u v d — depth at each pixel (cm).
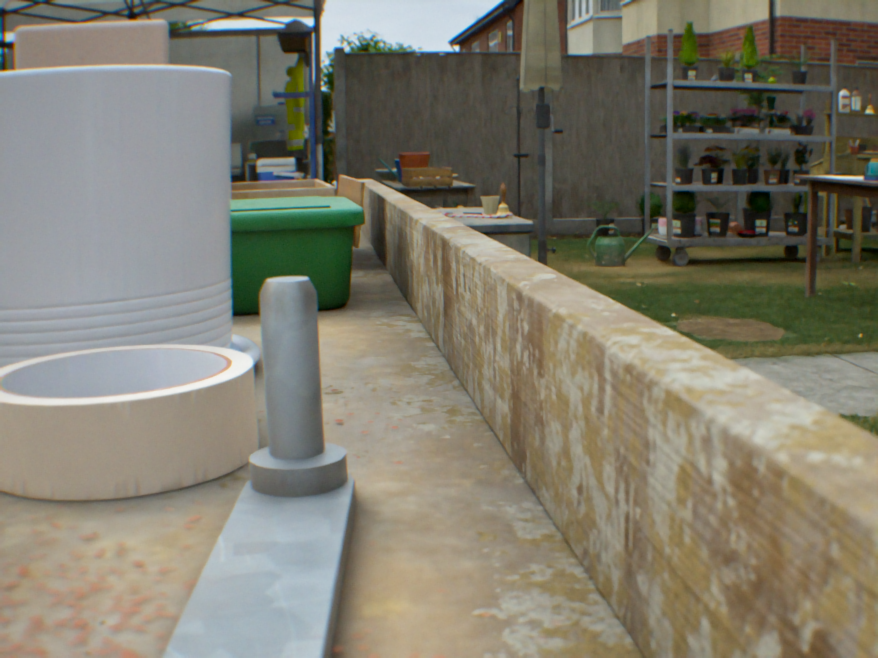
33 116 37.9
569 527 27.3
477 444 37.1
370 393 44.6
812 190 623.3
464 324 43.9
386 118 1008.1
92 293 40.4
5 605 23.2
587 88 1048.6
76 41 91.1
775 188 793.7
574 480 26.4
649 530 20.6
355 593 24.7
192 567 25.9
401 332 58.9
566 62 1037.6
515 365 33.3
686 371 19.9
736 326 537.5
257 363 50.8
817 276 737.1
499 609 23.9
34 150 38.2
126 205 40.5
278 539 25.8
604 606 24.1
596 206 1076.9
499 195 1050.3
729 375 19.6
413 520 29.6
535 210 1062.8
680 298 631.0
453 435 38.3
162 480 31.5
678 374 19.7
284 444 29.2
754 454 15.4
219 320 46.3
